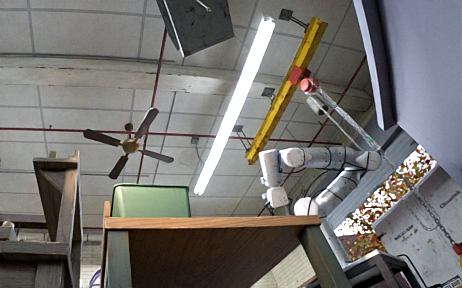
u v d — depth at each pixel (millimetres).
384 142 2811
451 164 280
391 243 3632
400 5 225
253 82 2938
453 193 2687
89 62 2903
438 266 2788
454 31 172
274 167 1336
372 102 3134
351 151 1124
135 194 864
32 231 5550
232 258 938
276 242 872
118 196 860
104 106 3438
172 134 3375
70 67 2776
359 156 1104
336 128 3817
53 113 3480
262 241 857
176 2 1722
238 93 2604
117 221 763
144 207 834
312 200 1184
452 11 162
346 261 961
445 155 287
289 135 3897
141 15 2654
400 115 364
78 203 1145
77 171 979
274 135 3889
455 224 2622
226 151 4093
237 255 922
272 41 2855
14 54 2864
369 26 286
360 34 2737
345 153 1128
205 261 940
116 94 3320
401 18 237
